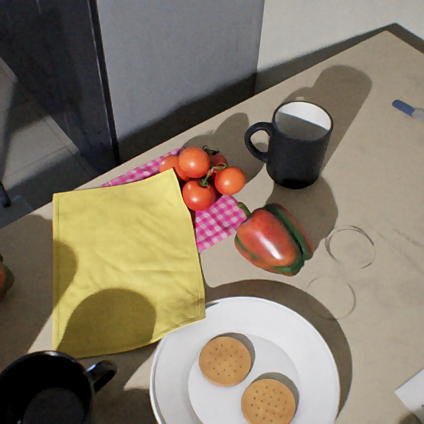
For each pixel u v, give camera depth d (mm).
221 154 774
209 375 562
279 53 1440
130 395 558
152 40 1219
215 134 798
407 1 1030
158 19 1188
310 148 671
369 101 857
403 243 688
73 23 1162
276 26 1392
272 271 636
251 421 533
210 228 692
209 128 806
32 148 1777
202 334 591
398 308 630
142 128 1406
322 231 696
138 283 638
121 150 1411
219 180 687
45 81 1581
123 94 1277
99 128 1385
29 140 1800
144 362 581
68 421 529
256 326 601
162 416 526
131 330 601
